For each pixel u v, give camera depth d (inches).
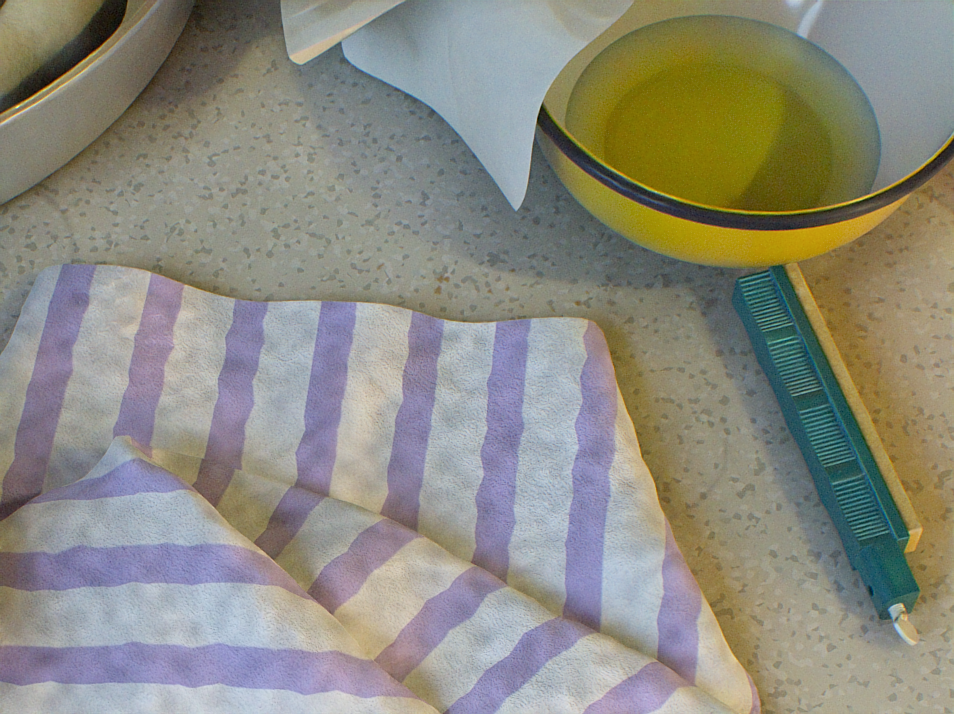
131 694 23.80
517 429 26.03
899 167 27.09
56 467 25.78
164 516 24.22
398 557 24.73
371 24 28.46
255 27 29.31
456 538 25.58
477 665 24.26
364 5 26.21
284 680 23.54
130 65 27.64
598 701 23.90
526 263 27.53
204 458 26.00
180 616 23.90
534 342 26.49
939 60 26.92
